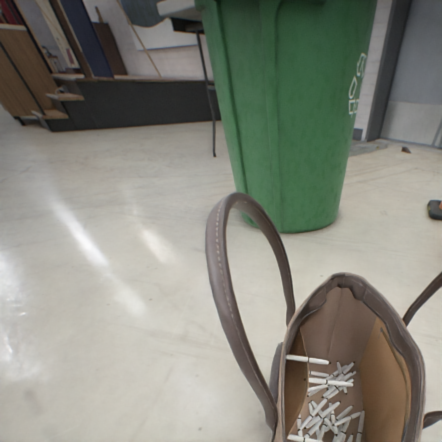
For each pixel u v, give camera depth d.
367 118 2.522
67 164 1.769
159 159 1.927
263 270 0.853
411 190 1.509
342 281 0.429
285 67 0.649
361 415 0.477
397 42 2.147
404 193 1.467
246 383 0.538
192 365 0.568
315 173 0.878
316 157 0.836
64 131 2.711
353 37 0.652
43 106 2.929
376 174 1.749
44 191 1.365
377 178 1.678
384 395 0.407
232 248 0.957
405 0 1.960
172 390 0.522
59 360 0.571
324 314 0.483
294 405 0.403
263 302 0.732
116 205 1.243
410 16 2.043
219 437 0.457
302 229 1.045
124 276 0.811
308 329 0.502
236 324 0.140
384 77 2.280
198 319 0.676
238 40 0.632
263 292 0.766
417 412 0.256
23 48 2.620
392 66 2.266
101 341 0.613
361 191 1.477
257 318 0.683
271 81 0.664
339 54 0.658
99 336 0.625
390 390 0.386
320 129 0.775
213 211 0.139
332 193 0.989
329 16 0.594
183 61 4.051
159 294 0.749
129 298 0.733
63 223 1.084
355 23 0.633
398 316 0.347
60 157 1.908
